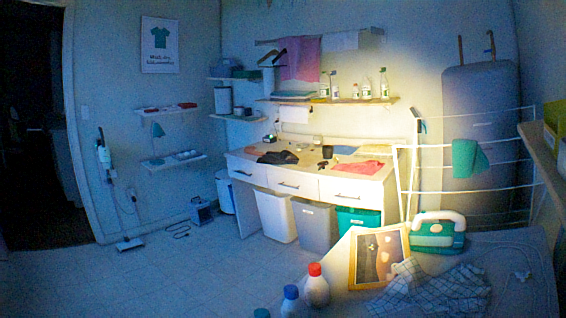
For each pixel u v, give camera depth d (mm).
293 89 2393
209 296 969
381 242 583
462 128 1212
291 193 1584
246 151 1957
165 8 2420
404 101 1883
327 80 2235
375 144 1856
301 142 2221
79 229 1230
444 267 448
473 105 1189
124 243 1272
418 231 595
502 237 482
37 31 3915
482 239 514
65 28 1536
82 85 1577
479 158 701
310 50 2057
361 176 1398
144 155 1883
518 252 380
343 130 2090
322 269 540
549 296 156
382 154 1663
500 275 325
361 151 1765
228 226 1967
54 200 1478
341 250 633
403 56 1944
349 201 1376
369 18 2128
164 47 2322
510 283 278
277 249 1640
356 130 2034
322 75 2266
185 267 1240
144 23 2179
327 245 1560
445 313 268
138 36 2122
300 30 2443
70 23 1571
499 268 354
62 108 2418
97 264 903
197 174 2291
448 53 1773
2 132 2364
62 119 2107
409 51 1926
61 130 1751
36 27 3904
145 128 1975
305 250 1626
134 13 2121
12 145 2209
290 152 1825
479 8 1698
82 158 1388
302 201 1889
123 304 622
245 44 2766
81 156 1378
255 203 2022
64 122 2014
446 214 573
